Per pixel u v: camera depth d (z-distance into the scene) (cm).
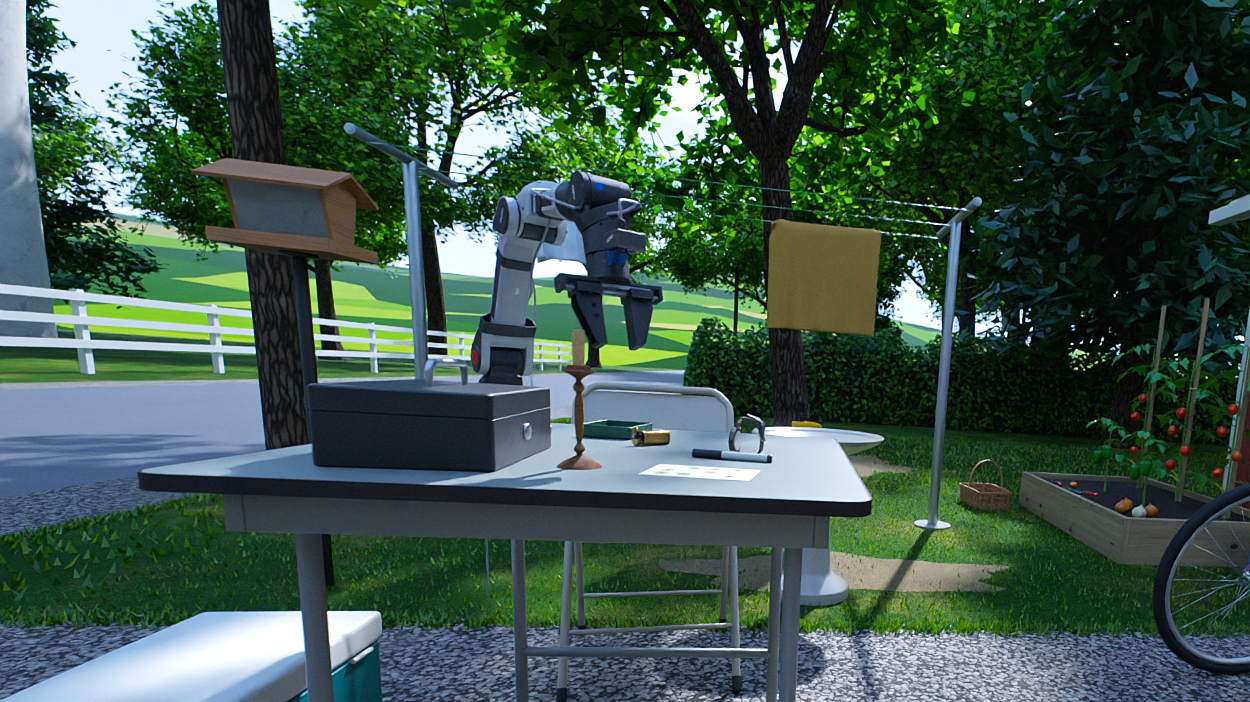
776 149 647.2
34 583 227.5
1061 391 1233.1
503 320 125.6
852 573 301.1
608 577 272.3
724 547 215.8
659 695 179.8
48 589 222.0
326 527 81.7
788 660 98.3
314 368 229.0
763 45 641.6
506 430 91.9
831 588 261.3
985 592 287.9
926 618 249.1
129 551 260.6
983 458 778.2
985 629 244.9
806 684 192.4
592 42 638.8
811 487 93.6
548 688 179.2
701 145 849.4
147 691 102.8
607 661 197.3
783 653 98.4
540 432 107.6
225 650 117.2
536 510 84.9
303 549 86.2
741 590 268.4
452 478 82.2
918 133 802.9
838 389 1171.1
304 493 76.0
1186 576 335.3
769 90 645.6
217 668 110.9
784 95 613.1
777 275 403.2
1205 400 1277.7
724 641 218.0
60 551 258.5
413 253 340.7
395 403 83.9
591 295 96.3
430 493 77.9
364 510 82.0
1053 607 274.5
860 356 1184.3
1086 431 1250.2
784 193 660.2
